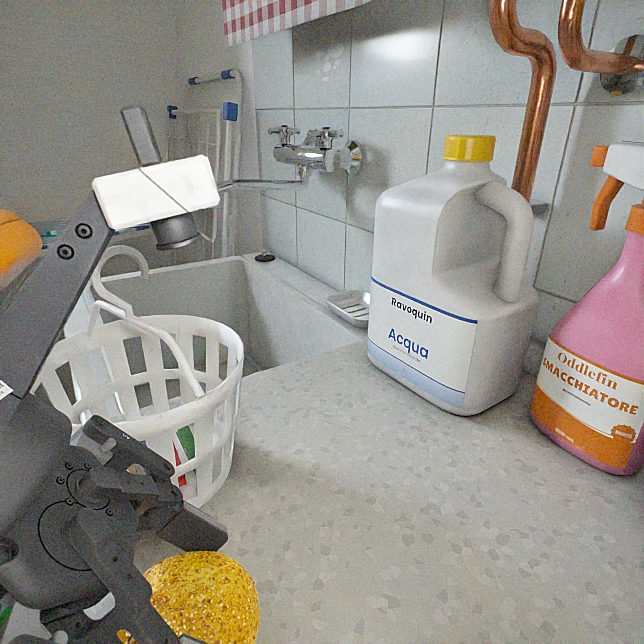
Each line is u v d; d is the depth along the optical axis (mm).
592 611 277
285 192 1009
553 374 405
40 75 1284
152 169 134
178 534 246
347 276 865
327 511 345
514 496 360
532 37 386
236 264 1082
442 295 419
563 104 449
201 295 1062
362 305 807
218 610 209
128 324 402
